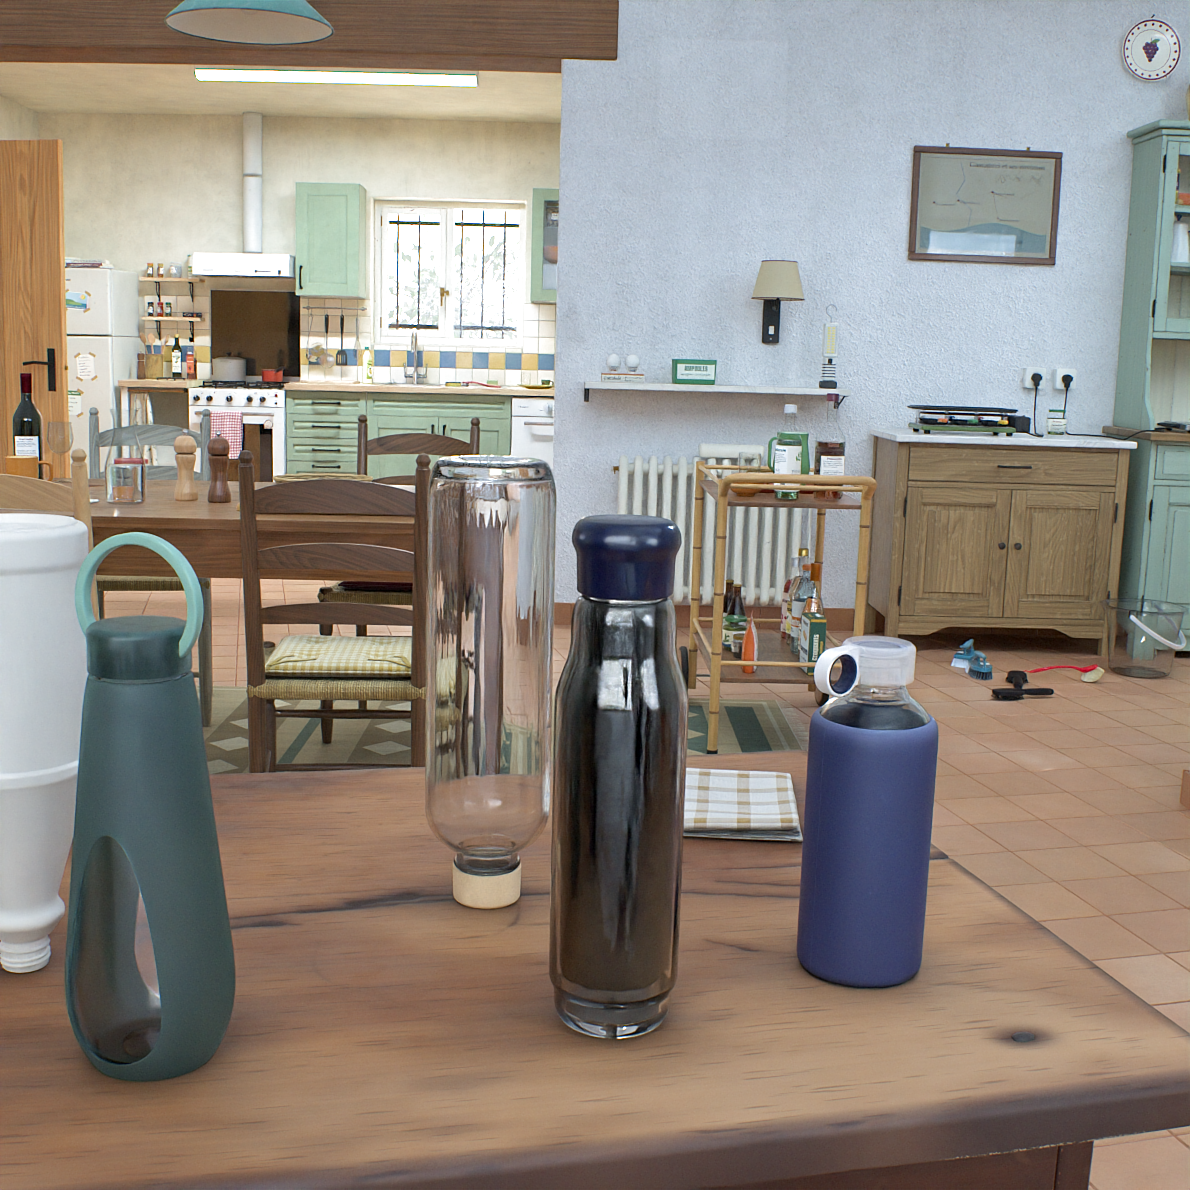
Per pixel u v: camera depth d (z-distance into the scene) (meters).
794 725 4.451
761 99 5.656
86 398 8.683
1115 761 4.130
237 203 9.135
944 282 5.799
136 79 7.833
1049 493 5.503
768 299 5.724
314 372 9.323
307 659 2.983
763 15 5.601
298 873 0.965
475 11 5.553
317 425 8.817
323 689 2.906
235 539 3.198
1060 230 5.775
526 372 9.360
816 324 5.815
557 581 5.969
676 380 5.668
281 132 9.067
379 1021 0.756
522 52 5.584
